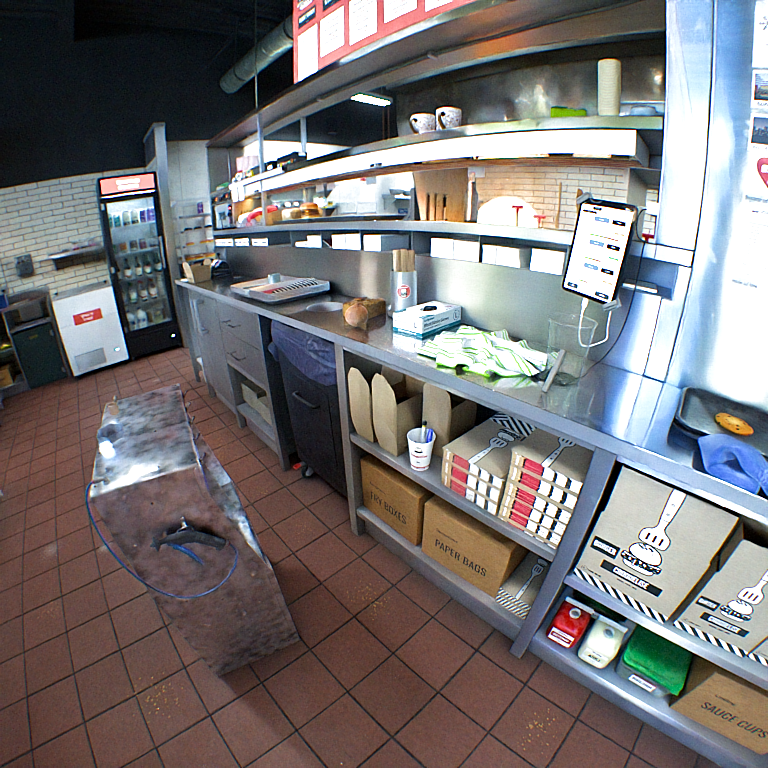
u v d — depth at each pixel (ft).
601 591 2.355
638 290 2.608
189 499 2.246
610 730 2.385
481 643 3.498
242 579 2.761
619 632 2.599
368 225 4.559
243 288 5.901
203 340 7.819
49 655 2.765
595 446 2.091
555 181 10.354
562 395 2.444
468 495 3.185
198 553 2.426
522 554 3.583
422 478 3.498
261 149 5.904
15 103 6.786
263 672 3.151
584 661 2.695
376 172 4.774
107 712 2.410
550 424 2.271
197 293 7.179
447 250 3.859
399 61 3.782
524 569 3.496
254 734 2.536
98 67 8.084
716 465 1.534
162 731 2.388
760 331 1.931
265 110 5.505
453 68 7.153
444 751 2.453
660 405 2.275
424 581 4.310
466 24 2.747
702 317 2.245
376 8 3.184
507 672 3.151
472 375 2.756
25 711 2.133
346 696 2.976
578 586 2.474
